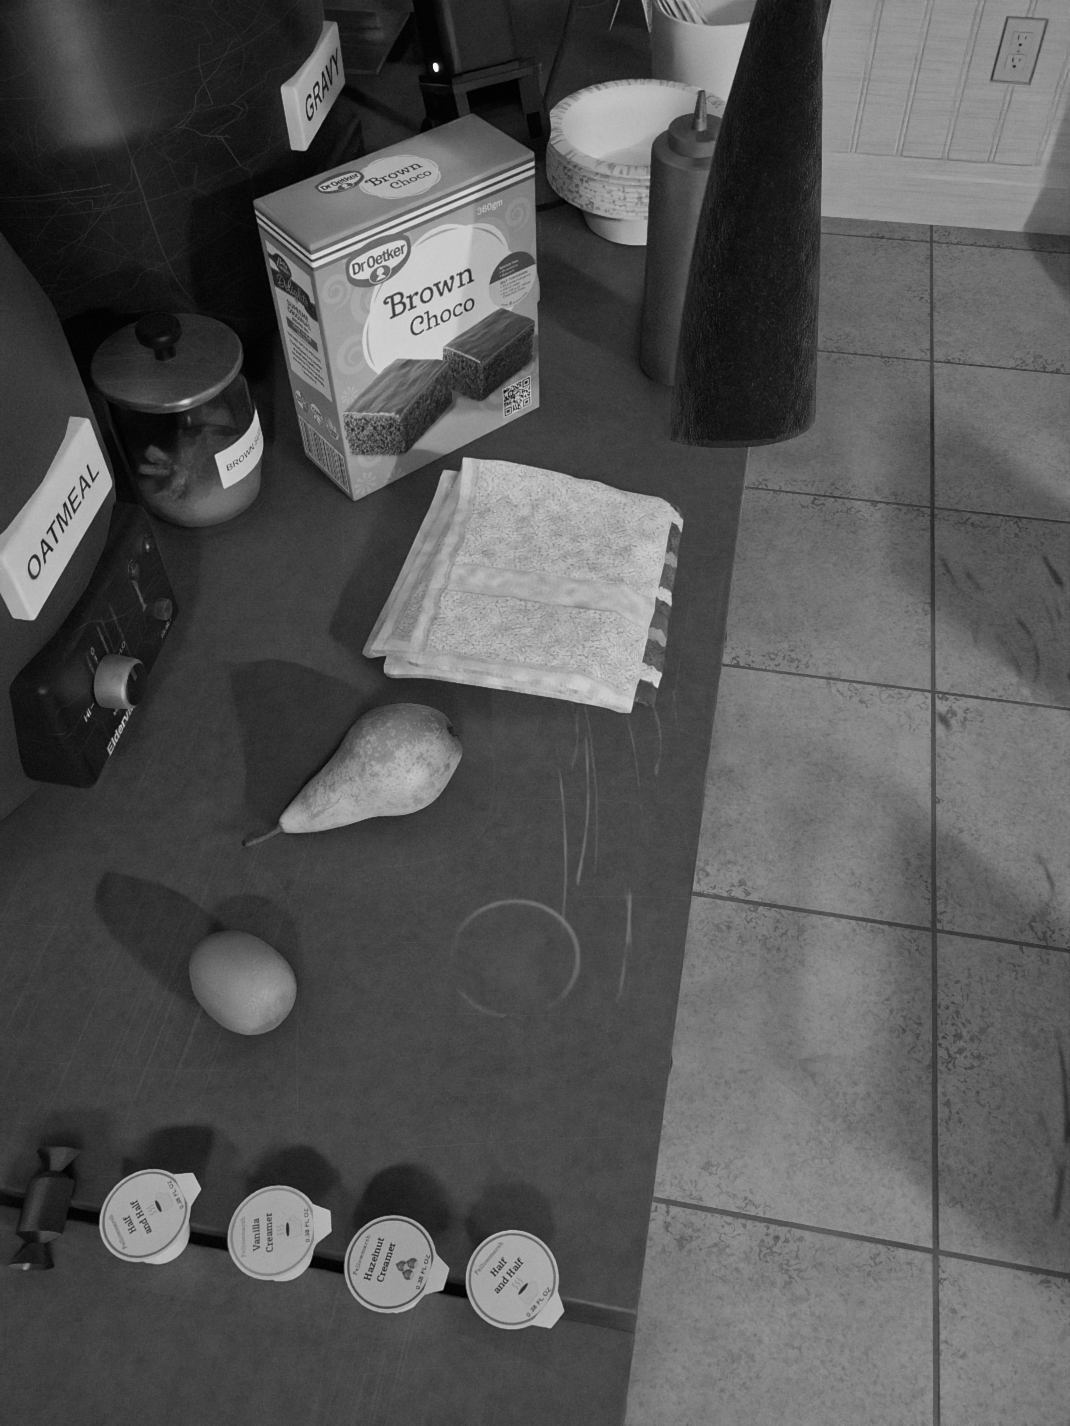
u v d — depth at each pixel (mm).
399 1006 599
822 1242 1400
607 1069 578
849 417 2263
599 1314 525
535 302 804
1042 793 1759
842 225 2644
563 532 747
